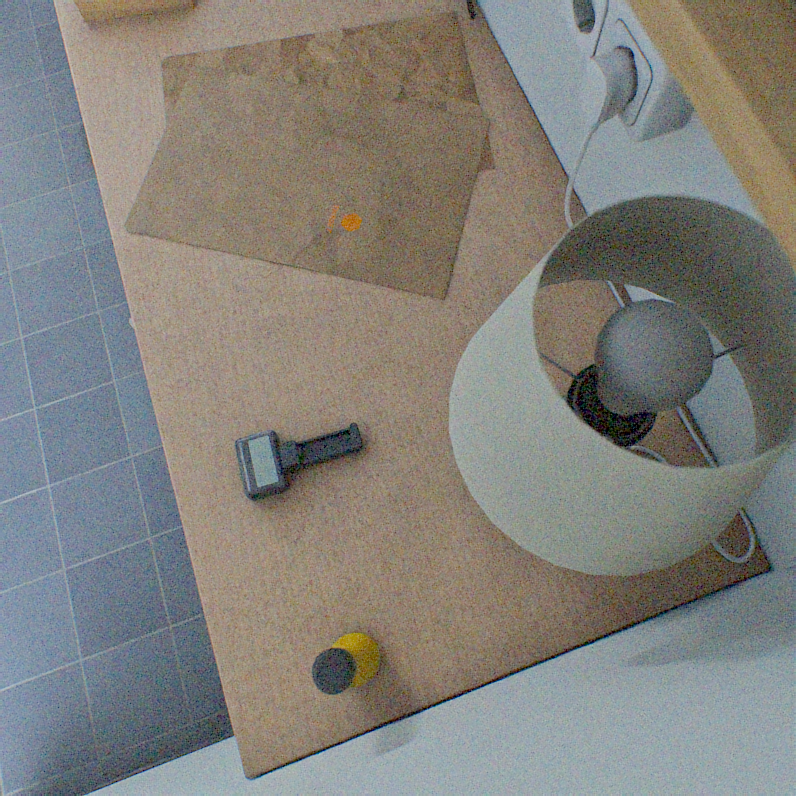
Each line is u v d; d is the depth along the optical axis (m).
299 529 0.640
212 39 0.837
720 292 0.423
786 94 0.177
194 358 0.700
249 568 0.630
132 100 0.811
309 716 0.588
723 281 0.408
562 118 0.724
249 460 0.641
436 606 0.614
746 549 0.622
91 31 0.848
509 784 0.267
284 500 0.650
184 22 0.848
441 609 0.613
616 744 0.264
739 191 0.486
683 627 0.490
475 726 0.420
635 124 0.513
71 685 1.441
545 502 0.374
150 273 0.734
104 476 1.586
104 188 0.771
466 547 0.630
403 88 0.802
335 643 0.583
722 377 0.591
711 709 0.262
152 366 0.699
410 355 0.694
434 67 0.811
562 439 0.321
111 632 1.474
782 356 0.385
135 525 1.547
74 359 1.685
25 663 1.459
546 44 0.701
